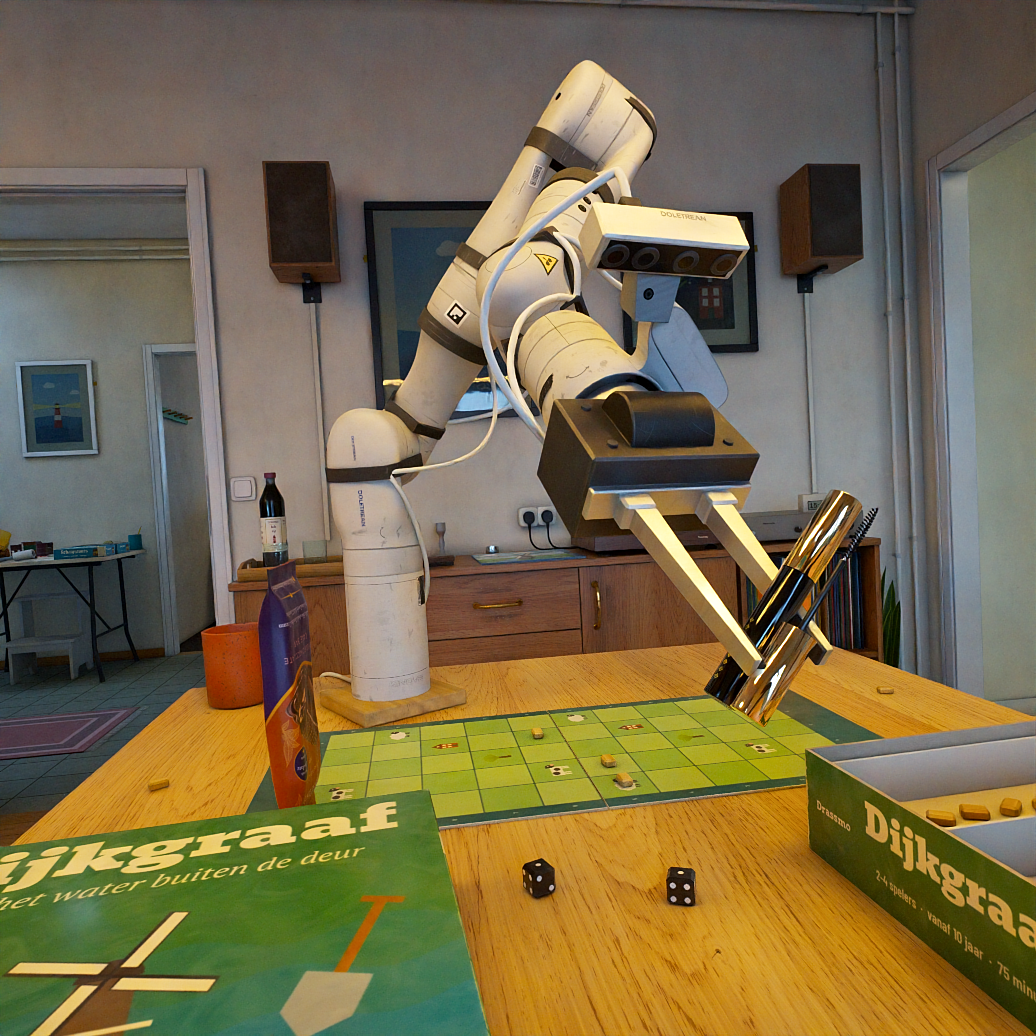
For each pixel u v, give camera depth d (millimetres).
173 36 2450
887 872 416
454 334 810
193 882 367
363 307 2561
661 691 886
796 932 406
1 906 355
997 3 2392
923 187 2775
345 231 2545
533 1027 345
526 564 2208
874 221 2812
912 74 2796
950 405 2714
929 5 2688
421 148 2572
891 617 2652
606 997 363
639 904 441
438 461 2612
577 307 602
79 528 5023
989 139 2454
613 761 650
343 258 2546
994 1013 338
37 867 392
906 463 2860
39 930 332
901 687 848
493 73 2598
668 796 584
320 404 2539
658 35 2675
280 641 531
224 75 2476
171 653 5118
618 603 2263
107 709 3826
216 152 2479
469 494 2630
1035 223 2905
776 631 333
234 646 906
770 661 325
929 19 2693
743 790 588
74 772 2919
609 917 430
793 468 2796
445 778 647
